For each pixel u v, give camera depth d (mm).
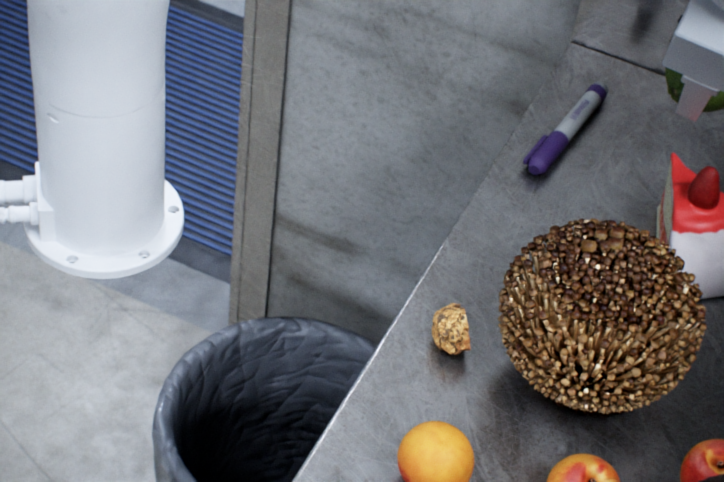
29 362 2285
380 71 1707
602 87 1410
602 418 1167
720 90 1228
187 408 1839
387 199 1832
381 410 1150
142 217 1203
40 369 2278
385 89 1721
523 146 1370
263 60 1769
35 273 2405
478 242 1282
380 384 1167
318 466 1110
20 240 2449
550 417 1163
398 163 1786
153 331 2348
